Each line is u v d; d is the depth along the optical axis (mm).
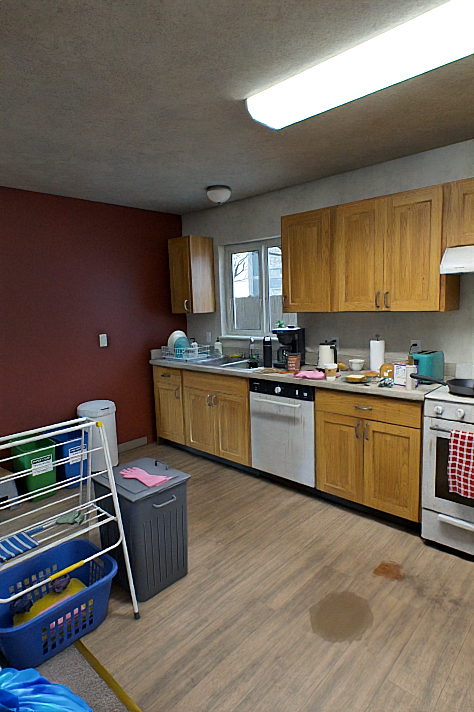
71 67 1651
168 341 4195
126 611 2000
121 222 3999
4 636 1615
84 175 3027
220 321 4305
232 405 3462
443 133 2470
